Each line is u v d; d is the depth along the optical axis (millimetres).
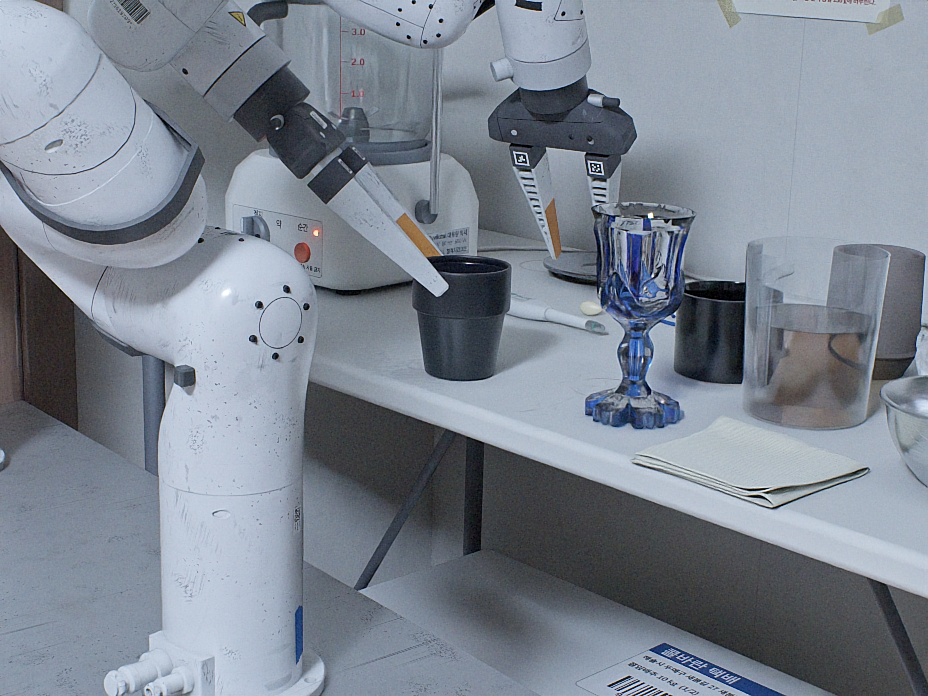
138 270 958
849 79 1596
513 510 2085
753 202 1711
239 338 911
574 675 1592
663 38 1770
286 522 972
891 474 1068
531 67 1302
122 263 883
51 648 1073
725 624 1835
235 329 909
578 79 1317
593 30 1847
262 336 918
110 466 1459
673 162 1786
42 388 1713
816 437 1149
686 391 1265
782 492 1004
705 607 1854
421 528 2205
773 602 1776
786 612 1764
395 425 2127
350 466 2083
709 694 1559
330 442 2048
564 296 1617
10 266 1675
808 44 1626
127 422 1815
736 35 1693
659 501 1068
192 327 912
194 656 971
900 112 1558
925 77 1531
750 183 1710
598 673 1598
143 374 1642
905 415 1011
